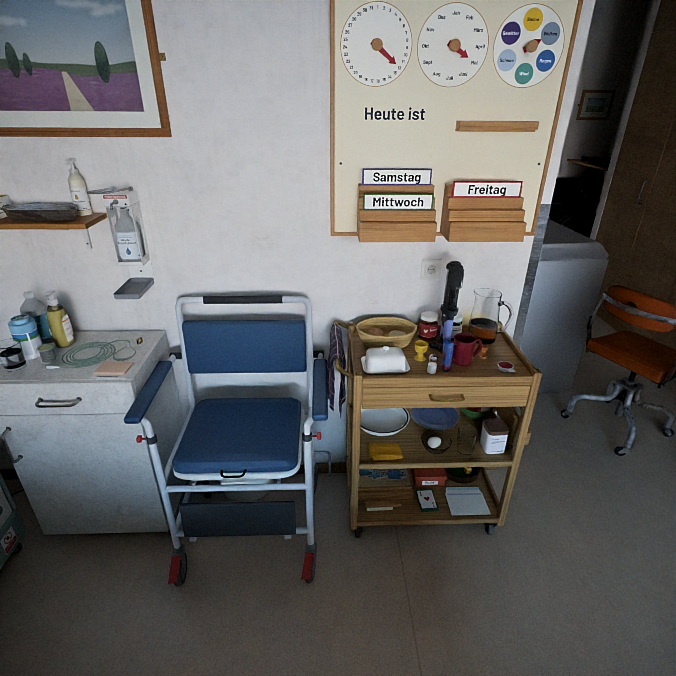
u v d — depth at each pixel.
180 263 1.729
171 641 1.542
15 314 1.804
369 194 1.525
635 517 2.015
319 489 2.147
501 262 1.771
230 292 1.791
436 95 1.478
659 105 3.147
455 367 1.602
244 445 1.586
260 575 1.758
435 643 1.542
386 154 1.557
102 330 1.850
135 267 1.726
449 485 2.002
